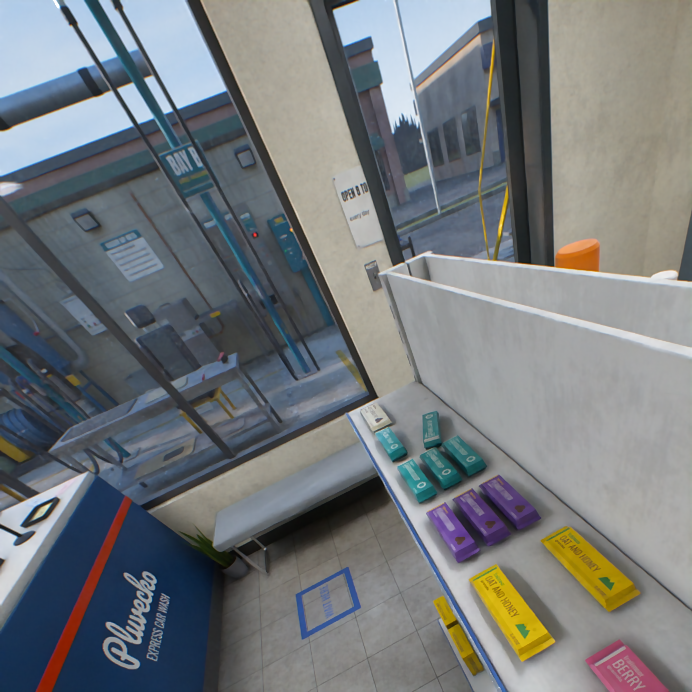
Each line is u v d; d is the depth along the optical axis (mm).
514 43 1665
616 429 309
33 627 1237
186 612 1986
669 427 257
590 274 362
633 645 330
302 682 1797
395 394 849
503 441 565
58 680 1225
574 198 2015
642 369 253
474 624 390
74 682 1269
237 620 2217
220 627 2204
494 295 538
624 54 1706
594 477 379
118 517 1873
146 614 1721
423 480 556
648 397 260
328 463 2287
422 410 756
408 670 1681
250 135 1431
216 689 1903
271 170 1514
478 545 463
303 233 1681
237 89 1349
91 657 1370
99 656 1401
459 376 599
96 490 1829
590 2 1549
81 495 1738
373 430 744
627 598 352
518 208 2098
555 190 1950
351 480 2139
